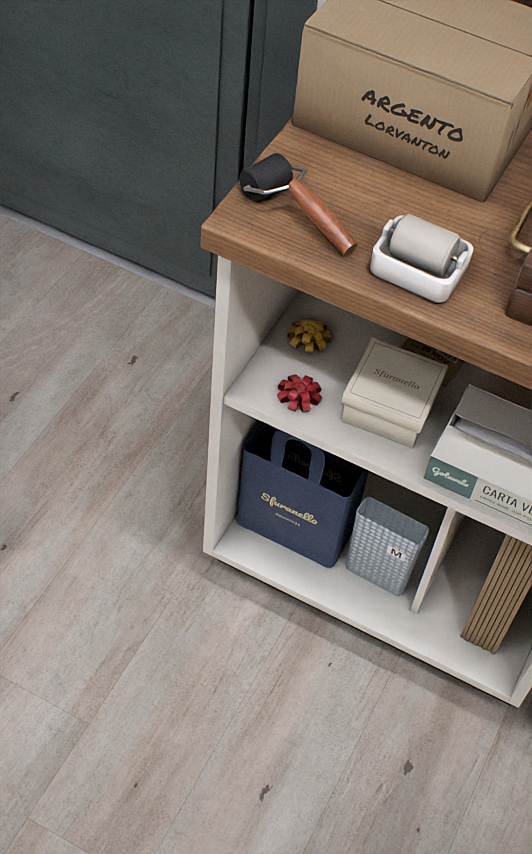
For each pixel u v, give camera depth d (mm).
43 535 1958
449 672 1747
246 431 1705
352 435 1489
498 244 1246
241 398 1512
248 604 1908
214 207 2122
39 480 2025
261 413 1502
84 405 2135
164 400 2157
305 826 1692
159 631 1865
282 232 1231
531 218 1277
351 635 1888
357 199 1273
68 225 2370
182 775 1724
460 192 1290
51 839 1652
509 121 1201
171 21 1849
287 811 1703
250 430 1725
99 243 2364
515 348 1155
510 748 1791
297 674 1838
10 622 1854
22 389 2146
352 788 1732
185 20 1834
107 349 2222
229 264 1313
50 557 1933
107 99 2045
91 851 1646
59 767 1716
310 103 1306
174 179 2111
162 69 1932
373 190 1284
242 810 1699
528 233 1261
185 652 1846
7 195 2396
